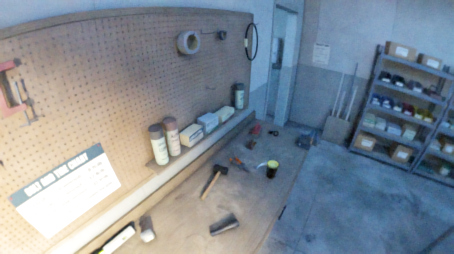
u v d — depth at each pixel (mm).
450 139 1763
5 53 297
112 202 767
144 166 893
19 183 399
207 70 1089
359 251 1370
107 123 662
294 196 2098
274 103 3768
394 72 2180
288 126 3541
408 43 1870
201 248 823
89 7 478
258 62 1719
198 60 996
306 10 2614
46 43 391
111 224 815
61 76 483
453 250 961
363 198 1946
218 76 1202
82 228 638
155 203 1049
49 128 489
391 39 2016
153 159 926
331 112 3087
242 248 824
